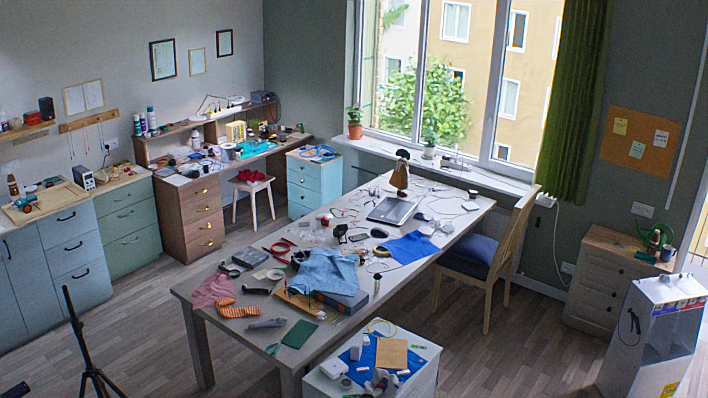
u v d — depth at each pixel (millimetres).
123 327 3507
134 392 2967
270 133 5039
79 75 3601
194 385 3074
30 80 3282
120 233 3896
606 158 3419
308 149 4732
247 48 4911
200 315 2731
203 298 2686
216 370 3209
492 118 3977
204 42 4478
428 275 4289
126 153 4166
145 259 4170
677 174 3133
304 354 2350
